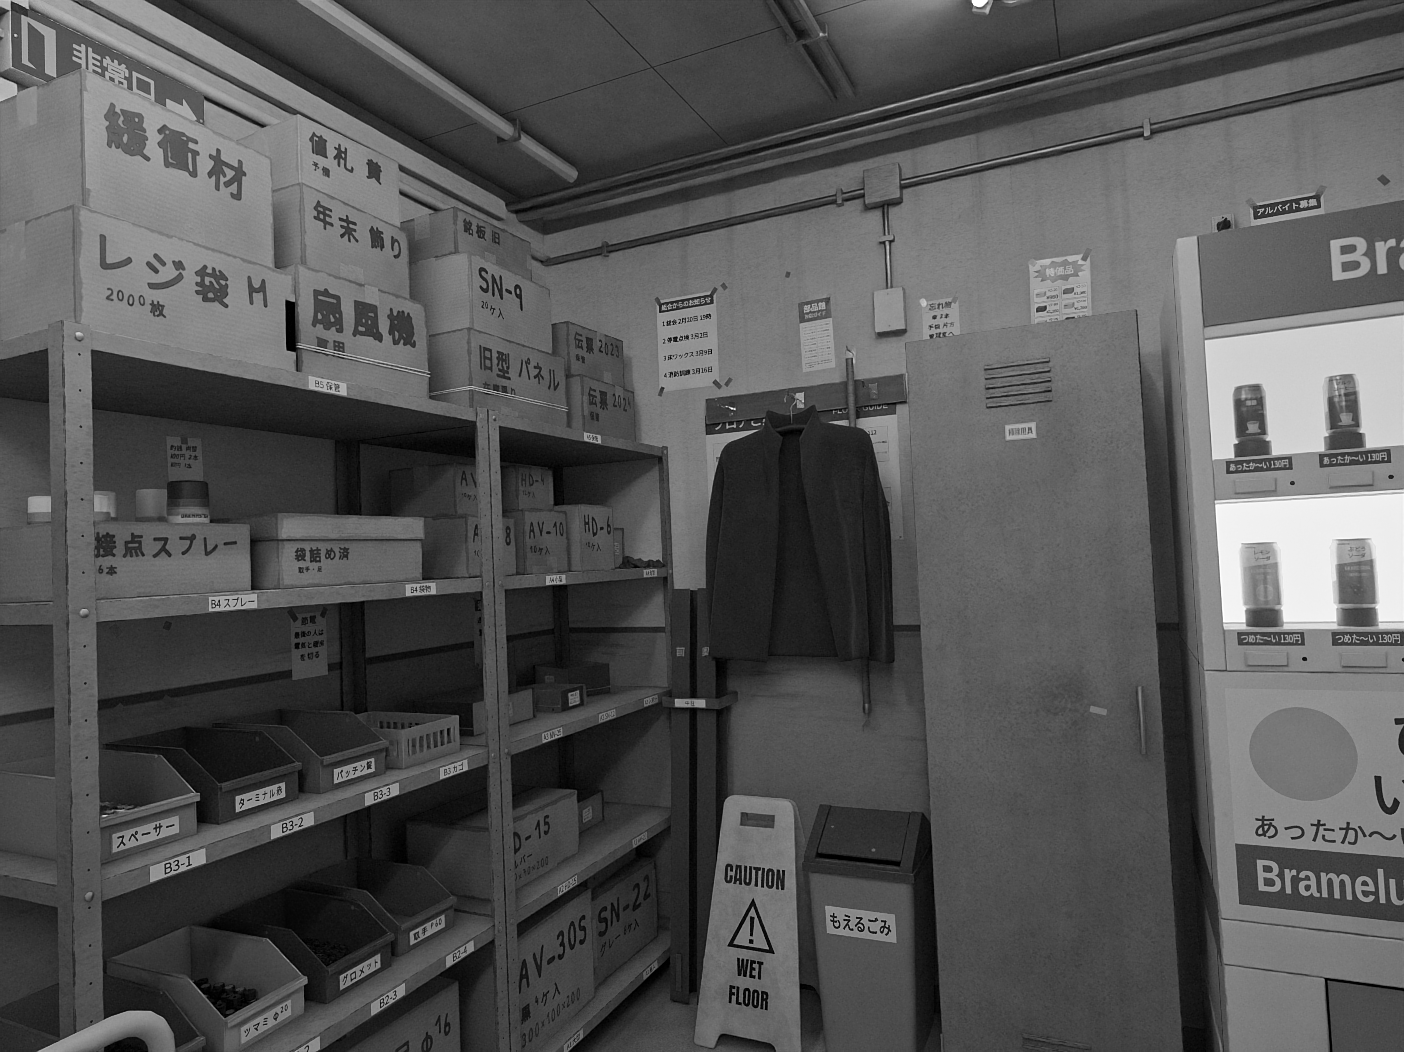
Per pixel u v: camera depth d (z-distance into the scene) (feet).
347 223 5.954
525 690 7.576
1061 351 6.399
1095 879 6.252
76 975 3.809
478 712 7.008
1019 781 6.479
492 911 6.458
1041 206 7.694
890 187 8.118
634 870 8.614
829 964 7.325
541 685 8.235
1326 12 6.397
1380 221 4.860
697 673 8.636
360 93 7.324
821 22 6.625
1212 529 5.183
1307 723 4.968
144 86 5.669
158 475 5.760
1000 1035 6.509
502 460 8.865
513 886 6.526
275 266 5.689
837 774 8.402
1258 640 5.074
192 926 5.535
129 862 4.165
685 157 8.419
